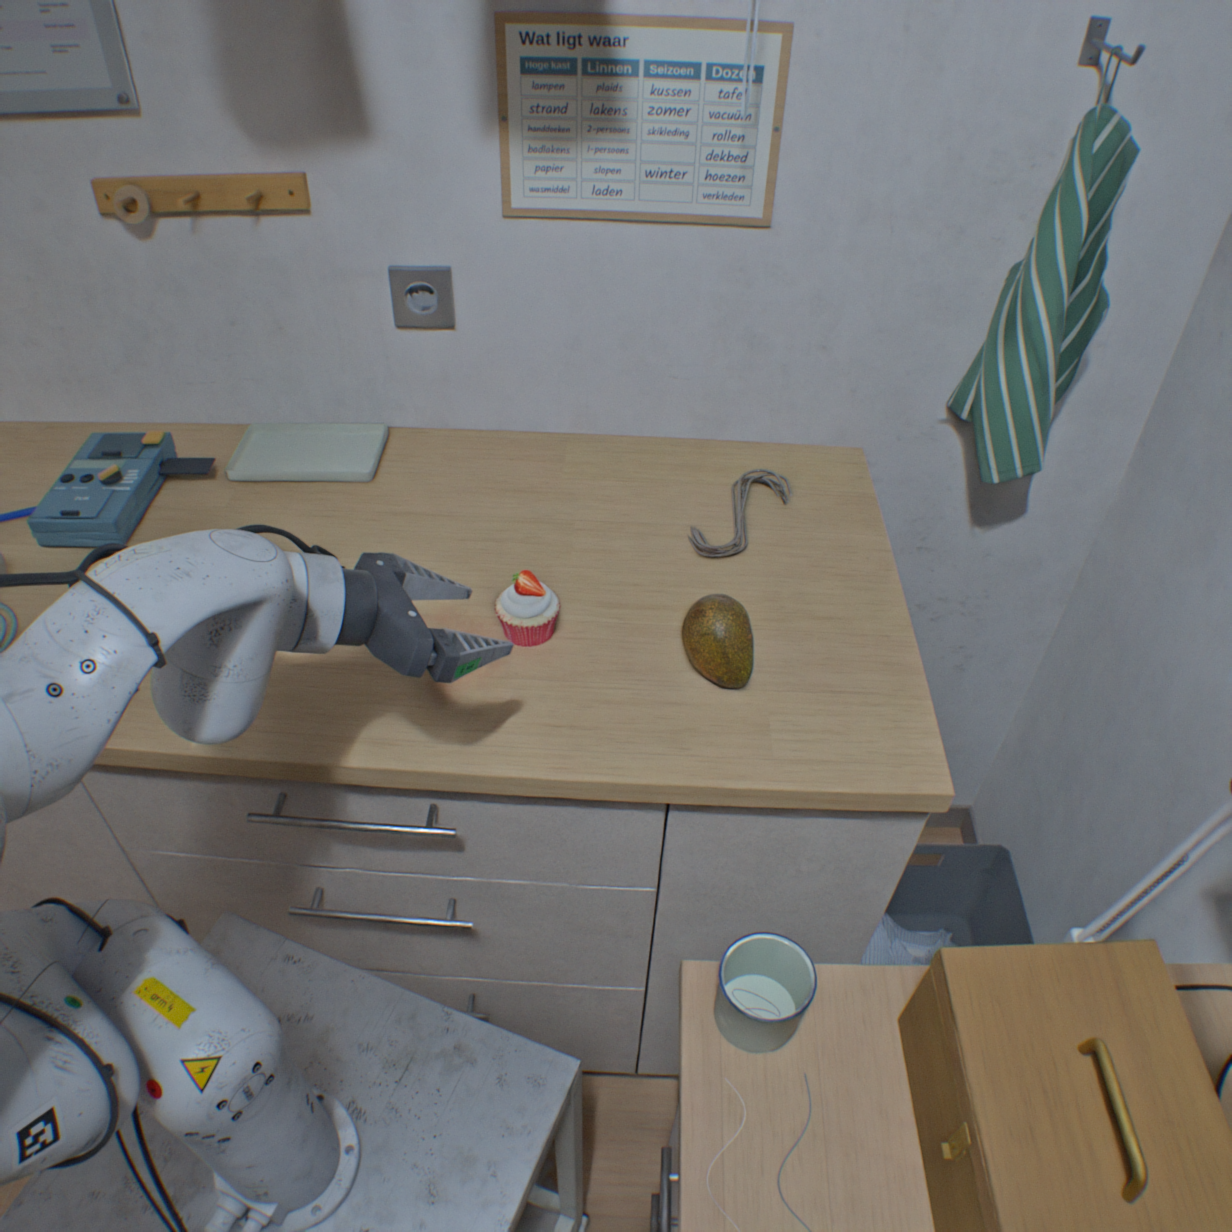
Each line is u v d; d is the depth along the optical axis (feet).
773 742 3.008
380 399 4.257
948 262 3.684
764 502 3.959
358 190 3.600
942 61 3.165
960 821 6.210
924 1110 2.493
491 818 3.157
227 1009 1.824
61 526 3.562
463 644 2.363
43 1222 2.321
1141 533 4.134
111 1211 2.352
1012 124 3.294
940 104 3.268
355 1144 2.499
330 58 3.256
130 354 4.129
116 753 2.931
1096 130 3.115
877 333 3.920
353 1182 2.439
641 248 3.726
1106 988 2.375
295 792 3.122
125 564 1.661
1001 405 3.691
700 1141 2.540
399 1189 2.443
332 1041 2.752
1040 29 3.063
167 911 3.782
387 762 2.914
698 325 3.945
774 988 2.877
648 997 4.050
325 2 3.124
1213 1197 1.980
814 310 3.868
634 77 3.256
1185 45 3.054
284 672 3.183
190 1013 1.786
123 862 3.532
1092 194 3.250
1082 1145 2.075
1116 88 3.173
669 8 3.106
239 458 4.111
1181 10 2.981
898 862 3.242
